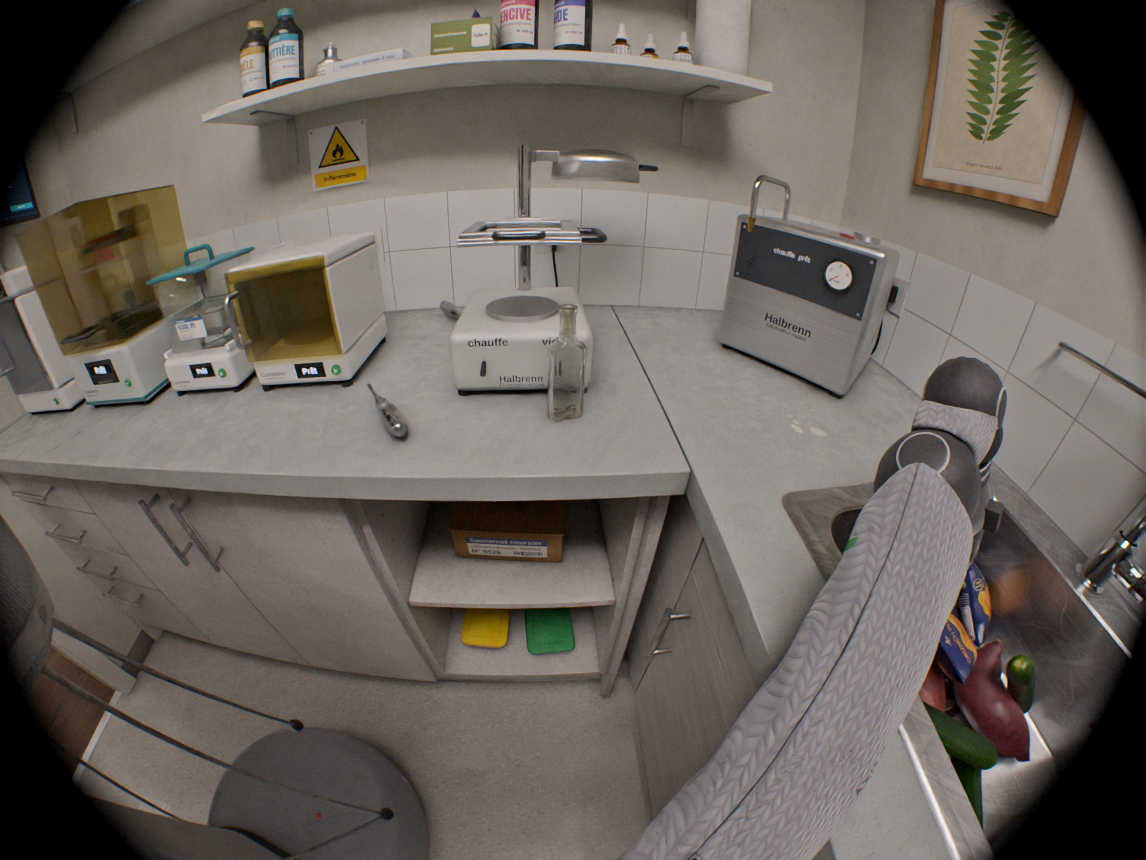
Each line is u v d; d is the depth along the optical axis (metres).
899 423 0.566
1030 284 0.374
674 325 0.870
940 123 0.457
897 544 0.190
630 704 0.987
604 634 0.867
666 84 0.614
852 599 0.187
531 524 0.777
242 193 0.710
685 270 0.926
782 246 0.593
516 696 1.003
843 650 0.169
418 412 0.553
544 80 0.640
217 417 0.529
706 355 0.741
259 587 0.642
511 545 0.783
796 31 0.579
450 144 0.733
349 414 0.545
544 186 0.806
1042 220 0.326
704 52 0.545
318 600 0.661
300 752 0.644
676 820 0.152
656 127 0.737
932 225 0.562
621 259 0.906
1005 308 0.428
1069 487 0.321
